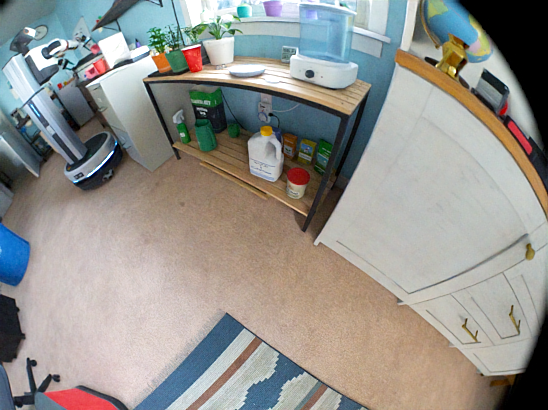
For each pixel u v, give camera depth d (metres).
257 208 0.954
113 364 0.661
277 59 0.558
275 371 0.597
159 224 0.993
